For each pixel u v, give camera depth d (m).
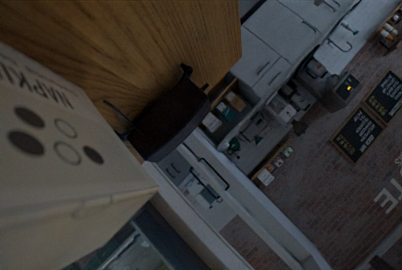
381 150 2.356
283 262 2.472
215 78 0.343
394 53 2.419
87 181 0.066
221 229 2.676
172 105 0.232
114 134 0.132
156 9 0.146
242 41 2.243
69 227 0.059
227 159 2.411
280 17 2.183
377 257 2.144
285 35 2.153
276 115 2.376
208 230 0.447
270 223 1.534
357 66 2.511
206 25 0.211
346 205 2.387
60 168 0.058
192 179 2.432
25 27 0.089
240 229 2.628
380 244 2.227
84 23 0.112
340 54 2.562
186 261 0.358
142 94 0.219
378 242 2.253
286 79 2.278
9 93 0.062
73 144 0.077
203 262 0.376
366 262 2.216
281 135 2.631
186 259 0.358
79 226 0.066
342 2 2.054
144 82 0.206
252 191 1.789
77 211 0.056
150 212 0.381
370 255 2.228
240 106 2.346
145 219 0.381
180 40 0.198
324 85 2.359
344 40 2.565
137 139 0.229
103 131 0.118
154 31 0.163
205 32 0.220
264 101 2.184
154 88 0.228
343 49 2.558
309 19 2.114
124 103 0.206
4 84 0.063
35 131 0.060
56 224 0.051
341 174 2.439
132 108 0.224
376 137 2.367
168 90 0.256
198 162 1.592
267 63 2.127
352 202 2.374
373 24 2.498
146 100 0.234
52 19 0.096
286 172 2.585
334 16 2.060
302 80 2.446
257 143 2.351
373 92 2.422
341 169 2.445
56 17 0.097
